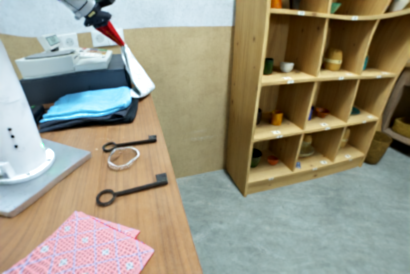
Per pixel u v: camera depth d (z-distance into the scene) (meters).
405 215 1.459
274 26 1.424
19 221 0.354
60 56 0.778
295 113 1.538
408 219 1.433
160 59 1.326
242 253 1.260
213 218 1.473
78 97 0.800
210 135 1.706
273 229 1.399
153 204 0.398
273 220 1.460
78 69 0.817
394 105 2.081
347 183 1.760
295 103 1.522
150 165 0.497
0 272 0.292
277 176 1.632
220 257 1.240
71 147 0.530
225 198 1.628
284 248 1.282
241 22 1.269
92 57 0.926
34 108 0.690
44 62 0.764
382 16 1.221
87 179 0.455
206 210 1.531
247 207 1.556
